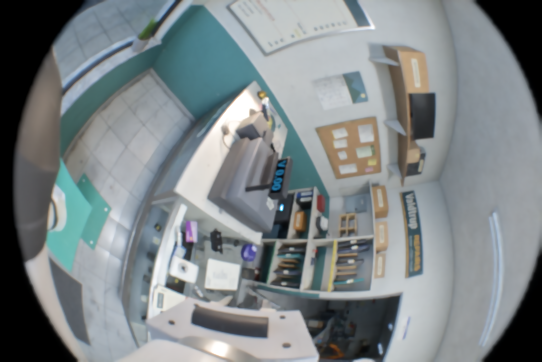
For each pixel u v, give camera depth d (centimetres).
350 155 163.5
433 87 63.7
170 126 132.8
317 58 88.9
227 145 82.8
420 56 39.3
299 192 240.4
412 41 41.7
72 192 14.1
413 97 75.3
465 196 73.4
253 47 87.0
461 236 73.8
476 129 37.9
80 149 36.3
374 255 133.4
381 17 38.0
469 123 46.5
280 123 142.7
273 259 189.3
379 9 32.1
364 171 178.0
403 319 81.0
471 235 53.2
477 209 48.4
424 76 50.0
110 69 26.6
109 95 50.9
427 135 94.2
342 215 196.0
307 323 319.6
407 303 92.7
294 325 9.8
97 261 40.9
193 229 58.3
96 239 46.9
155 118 114.4
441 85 56.0
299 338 7.5
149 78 95.8
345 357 316.4
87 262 29.6
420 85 57.8
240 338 7.1
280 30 71.7
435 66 45.9
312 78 105.2
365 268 154.1
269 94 124.9
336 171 189.3
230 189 65.6
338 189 220.1
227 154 81.1
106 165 66.5
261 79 112.9
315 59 90.1
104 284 37.7
